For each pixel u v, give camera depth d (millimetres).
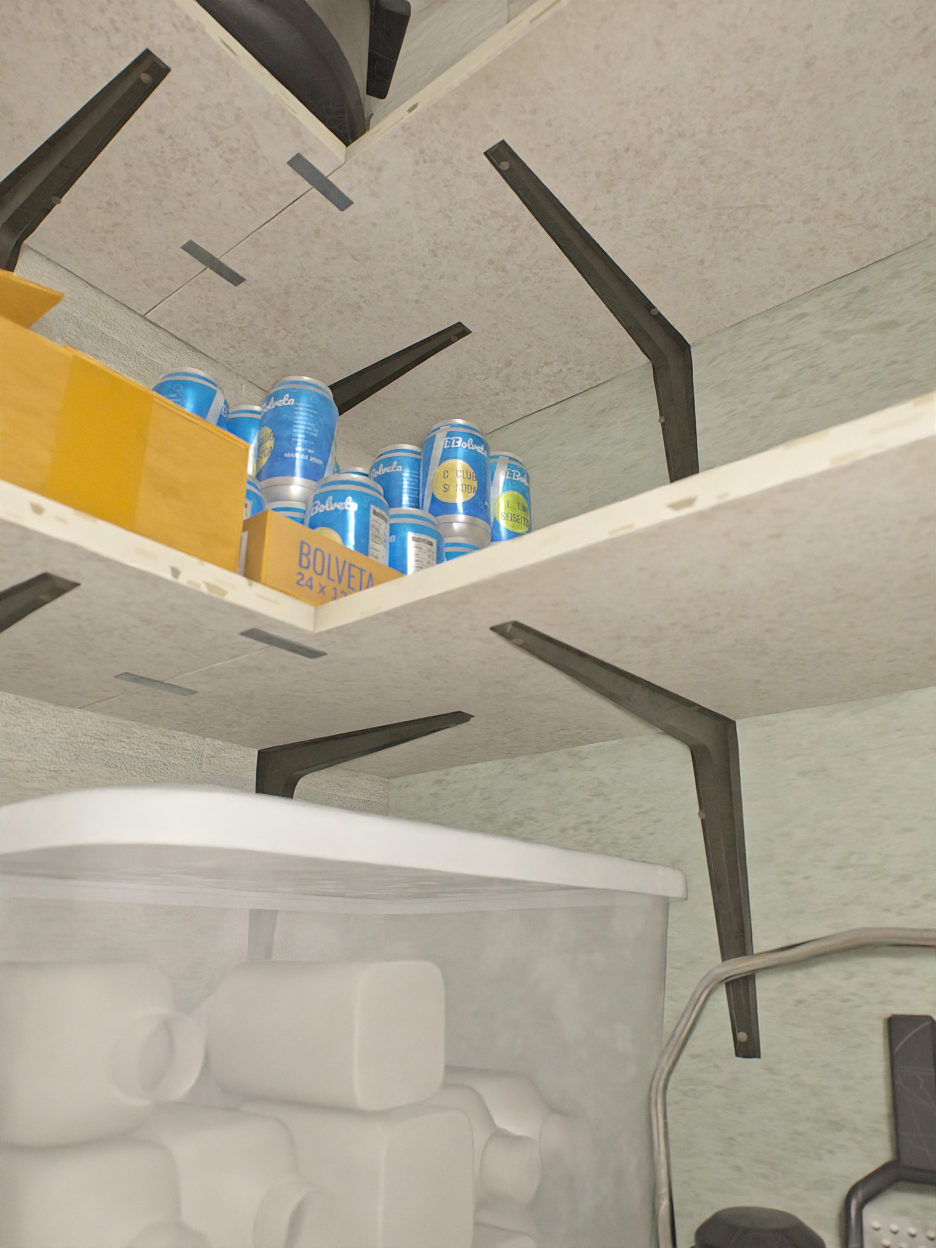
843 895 680
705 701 717
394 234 784
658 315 881
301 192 740
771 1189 652
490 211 760
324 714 749
